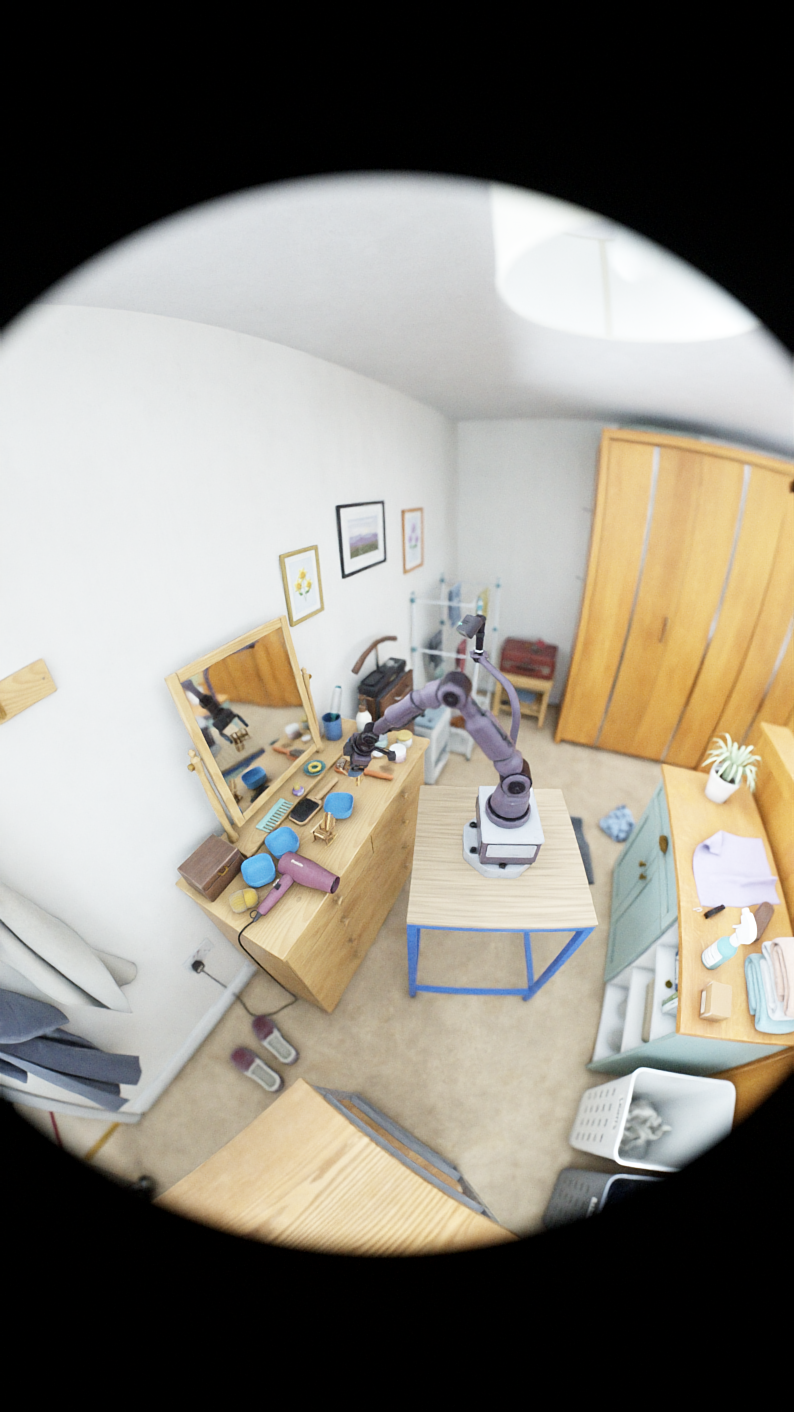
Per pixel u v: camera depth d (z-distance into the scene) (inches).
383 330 33.03
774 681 66.65
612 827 77.12
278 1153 14.57
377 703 69.08
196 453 30.95
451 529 105.95
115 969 30.29
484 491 101.40
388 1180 13.19
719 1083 21.39
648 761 98.12
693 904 32.91
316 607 55.92
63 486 20.84
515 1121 34.51
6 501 17.18
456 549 114.09
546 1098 36.64
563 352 36.07
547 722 119.05
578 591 104.40
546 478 91.05
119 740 31.61
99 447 22.20
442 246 16.29
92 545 24.90
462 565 117.92
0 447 15.09
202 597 37.28
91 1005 25.42
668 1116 26.48
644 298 11.13
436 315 29.07
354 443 53.94
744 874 33.91
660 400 47.10
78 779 28.02
